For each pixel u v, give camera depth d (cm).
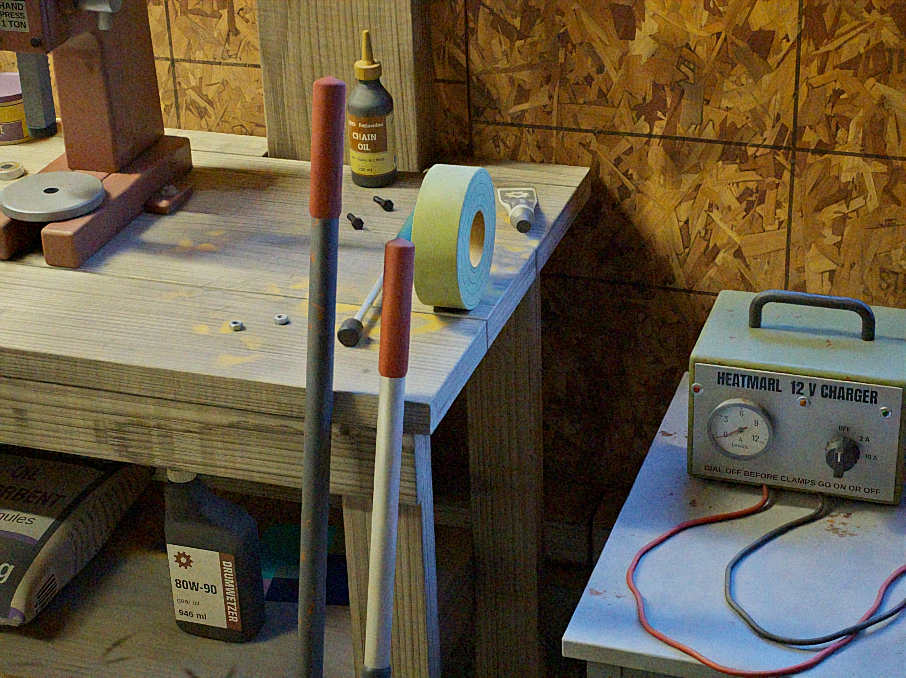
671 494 203.9
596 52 227.8
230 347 194.8
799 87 221.7
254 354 193.2
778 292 200.7
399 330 180.0
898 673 175.2
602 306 243.3
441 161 237.7
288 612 234.7
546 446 255.8
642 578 190.1
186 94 248.8
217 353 193.7
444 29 232.7
